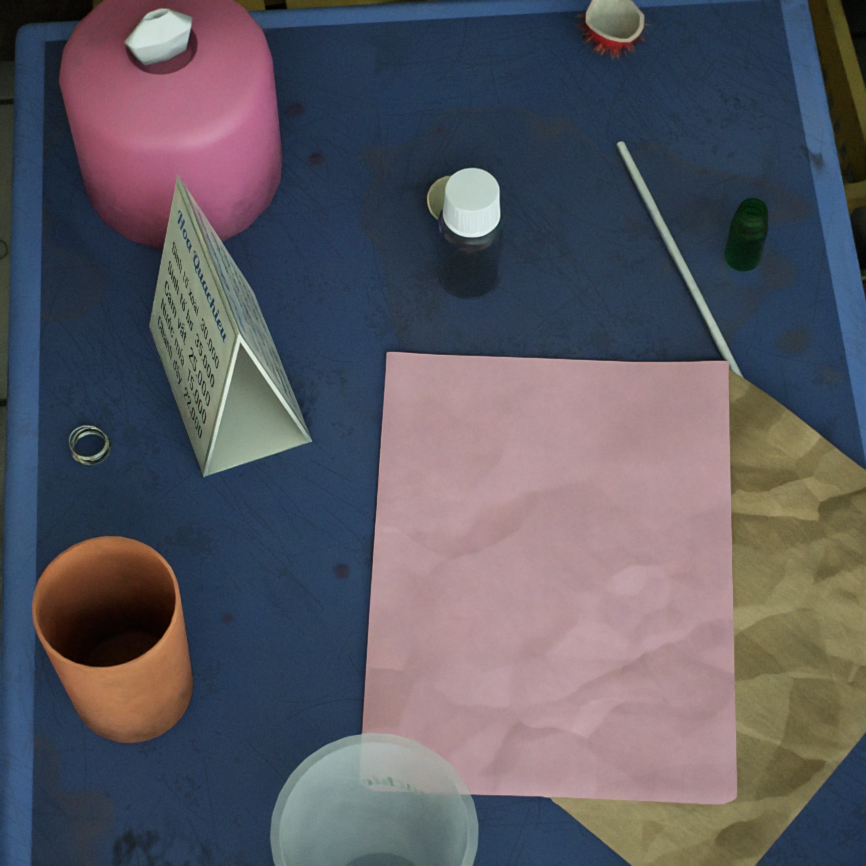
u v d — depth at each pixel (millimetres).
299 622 1182
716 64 1359
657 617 1180
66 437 1236
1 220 1846
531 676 1164
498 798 1135
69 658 1144
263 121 1241
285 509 1214
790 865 1118
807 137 1333
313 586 1192
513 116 1341
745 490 1217
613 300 1278
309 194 1314
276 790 1137
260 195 1288
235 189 1259
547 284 1283
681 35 1370
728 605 1183
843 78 1712
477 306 1276
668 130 1336
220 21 1234
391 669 1166
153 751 1147
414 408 1242
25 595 1190
